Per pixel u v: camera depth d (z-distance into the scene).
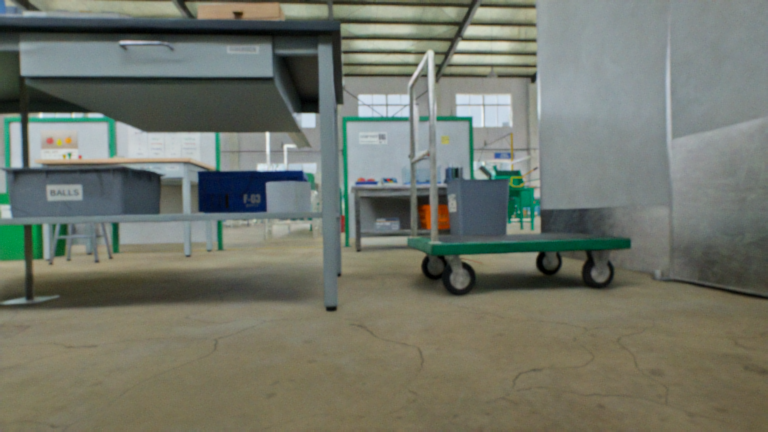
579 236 1.557
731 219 1.326
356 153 3.764
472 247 1.361
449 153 3.836
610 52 2.034
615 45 1.995
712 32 1.381
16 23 1.108
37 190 1.212
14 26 1.112
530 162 25.041
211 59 1.180
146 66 1.165
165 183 3.398
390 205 3.792
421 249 1.499
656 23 1.730
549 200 2.685
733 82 1.310
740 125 1.288
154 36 1.166
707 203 1.413
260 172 1.586
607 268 1.469
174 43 1.171
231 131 1.850
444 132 3.830
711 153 1.393
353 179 3.763
